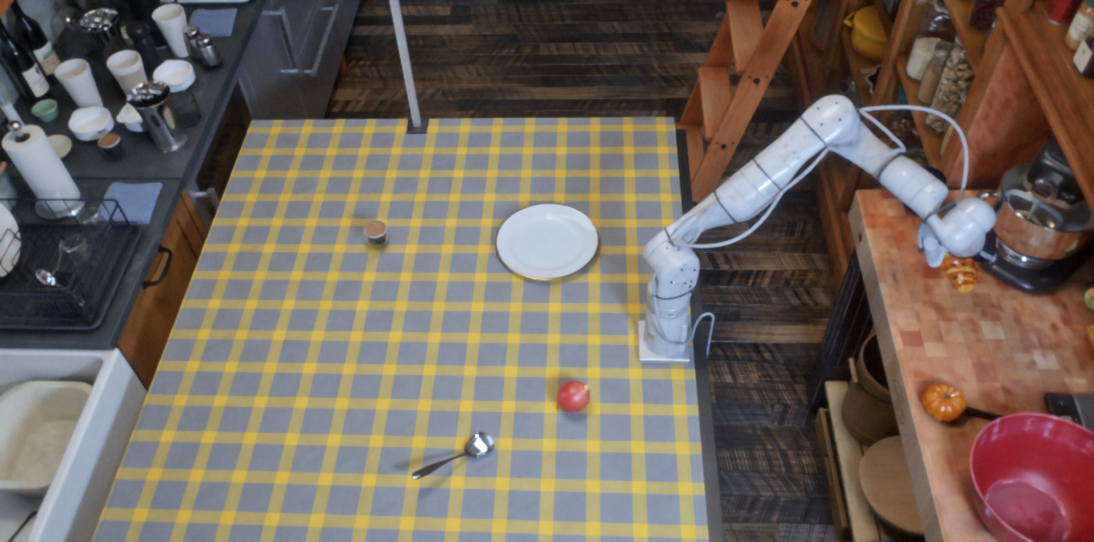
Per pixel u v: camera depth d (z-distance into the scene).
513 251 2.322
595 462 1.930
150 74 2.824
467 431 1.998
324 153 2.630
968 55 2.222
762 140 3.811
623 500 1.870
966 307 2.072
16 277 2.260
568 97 4.072
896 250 2.194
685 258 1.836
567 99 4.063
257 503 1.914
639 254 2.305
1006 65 2.056
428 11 4.582
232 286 2.316
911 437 1.909
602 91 4.085
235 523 1.888
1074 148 1.677
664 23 4.395
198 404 2.087
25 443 2.269
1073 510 1.727
